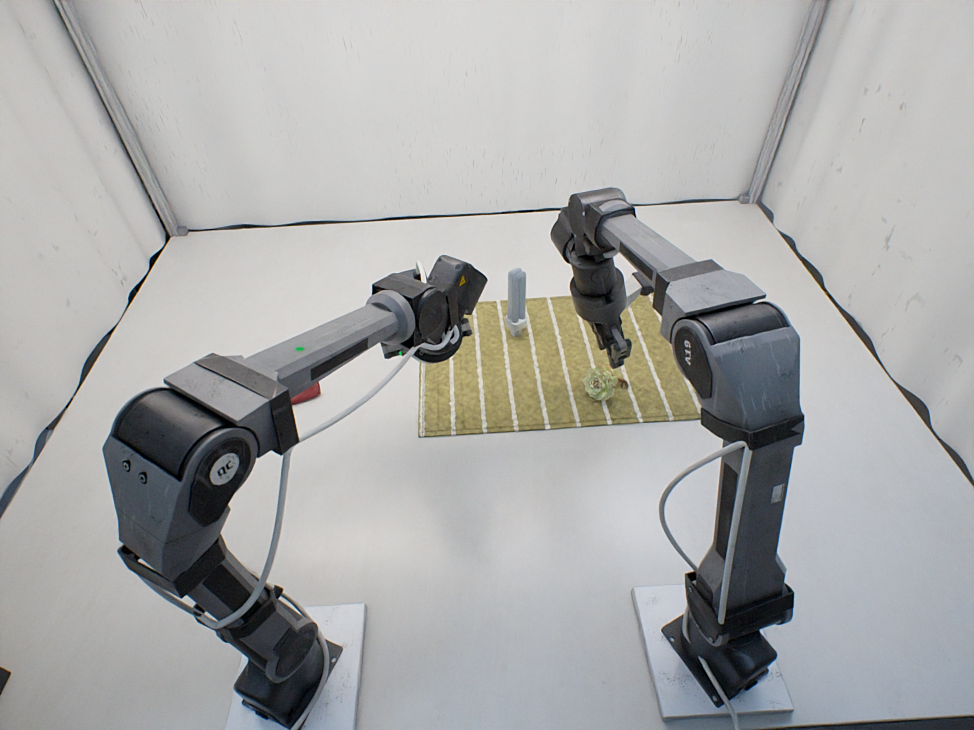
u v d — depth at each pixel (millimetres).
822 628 694
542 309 1131
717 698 631
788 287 1156
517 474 866
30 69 968
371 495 850
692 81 1205
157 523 382
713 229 1314
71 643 716
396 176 1330
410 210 1395
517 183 1354
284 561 782
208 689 672
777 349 470
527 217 1382
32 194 953
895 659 667
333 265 1271
